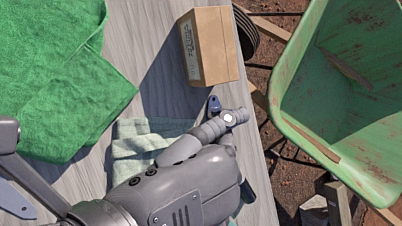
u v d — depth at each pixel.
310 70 1.088
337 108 1.195
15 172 0.117
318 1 0.695
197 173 0.172
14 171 0.117
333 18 0.960
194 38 0.340
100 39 0.322
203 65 0.336
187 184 0.166
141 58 0.366
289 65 0.702
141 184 0.156
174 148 0.184
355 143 1.161
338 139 1.196
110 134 0.356
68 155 0.311
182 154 0.180
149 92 0.376
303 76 1.072
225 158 0.186
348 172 1.095
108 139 0.356
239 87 0.451
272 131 1.506
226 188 0.185
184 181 0.165
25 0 0.292
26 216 0.317
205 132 0.203
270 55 1.444
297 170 1.634
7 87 0.287
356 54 1.082
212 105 0.421
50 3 0.303
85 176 0.346
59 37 0.310
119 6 0.346
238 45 0.441
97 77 0.317
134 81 0.365
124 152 0.352
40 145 0.293
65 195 0.337
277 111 0.691
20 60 0.292
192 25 0.337
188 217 0.164
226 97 0.440
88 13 0.323
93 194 0.353
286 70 0.697
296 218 1.671
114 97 0.330
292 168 1.612
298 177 1.644
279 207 1.590
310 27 0.728
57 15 0.307
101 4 0.326
